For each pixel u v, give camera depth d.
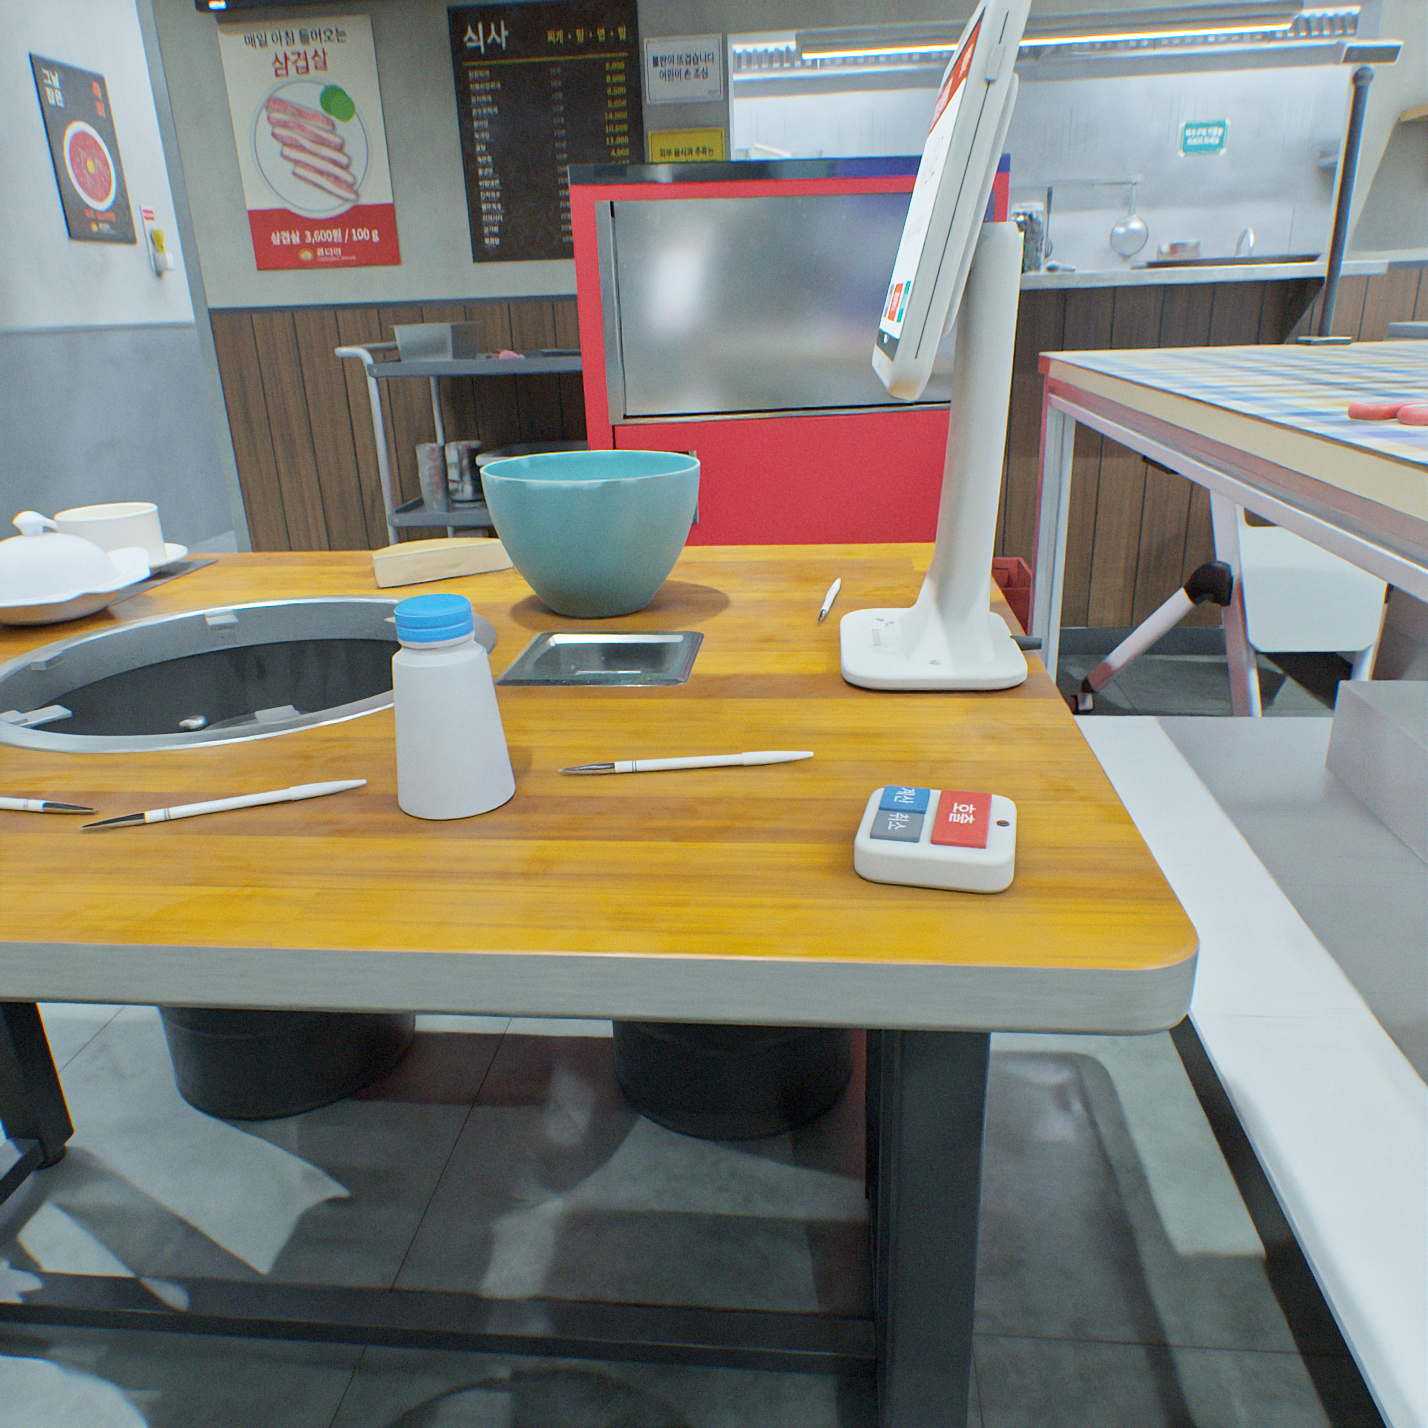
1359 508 0.712
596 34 2.707
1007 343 0.697
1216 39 5.145
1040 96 5.358
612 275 1.528
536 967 0.456
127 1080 1.518
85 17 4.393
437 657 0.555
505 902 0.492
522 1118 1.418
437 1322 1.076
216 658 1.013
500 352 2.787
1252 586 2.158
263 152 2.878
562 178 2.828
